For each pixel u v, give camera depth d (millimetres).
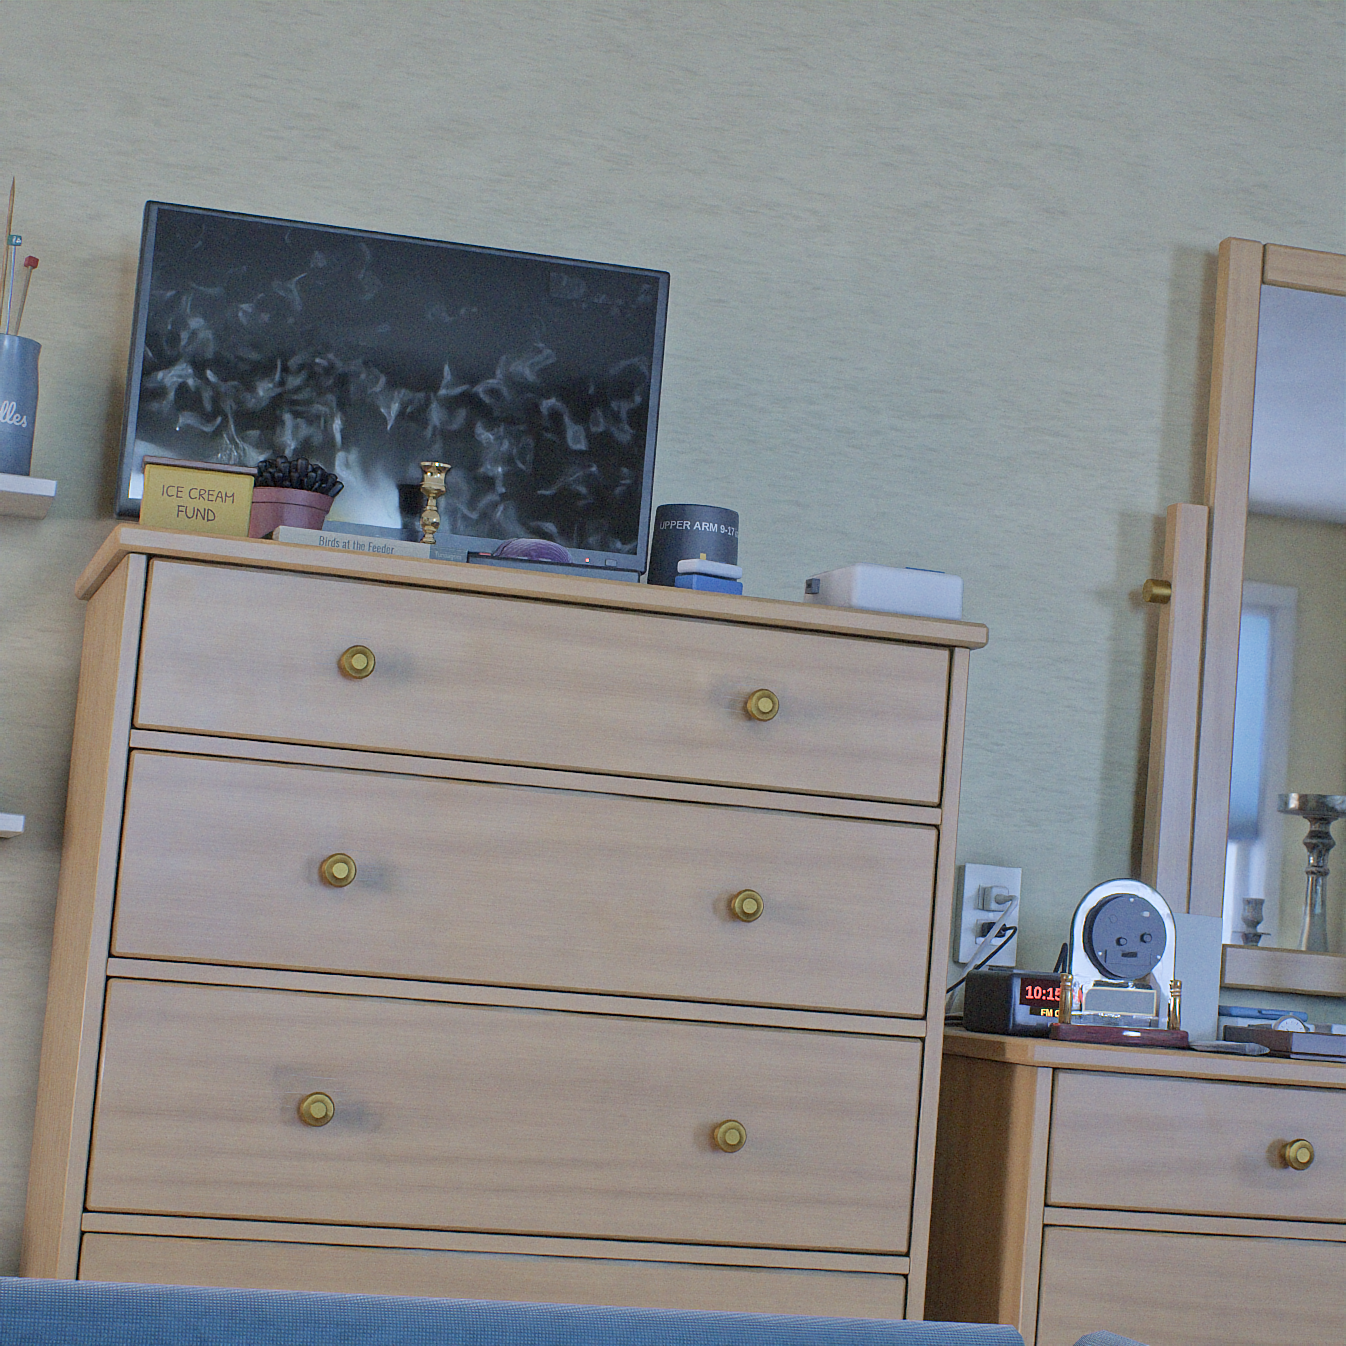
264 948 2629
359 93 3222
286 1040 2628
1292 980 3364
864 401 3359
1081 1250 2802
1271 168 3528
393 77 3234
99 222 3132
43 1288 1145
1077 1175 2807
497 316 3005
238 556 2636
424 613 2693
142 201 3147
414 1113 2655
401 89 3236
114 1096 2582
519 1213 2675
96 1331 1140
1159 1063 2825
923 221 3397
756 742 2772
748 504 3311
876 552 3349
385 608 2683
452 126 3249
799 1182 2751
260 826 2636
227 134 3178
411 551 2725
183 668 2628
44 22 3133
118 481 2899
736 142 3340
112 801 2602
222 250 2941
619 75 3307
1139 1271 2817
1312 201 3540
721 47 3344
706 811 2753
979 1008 3024
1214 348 3417
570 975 2705
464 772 2693
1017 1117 2836
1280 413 3424
